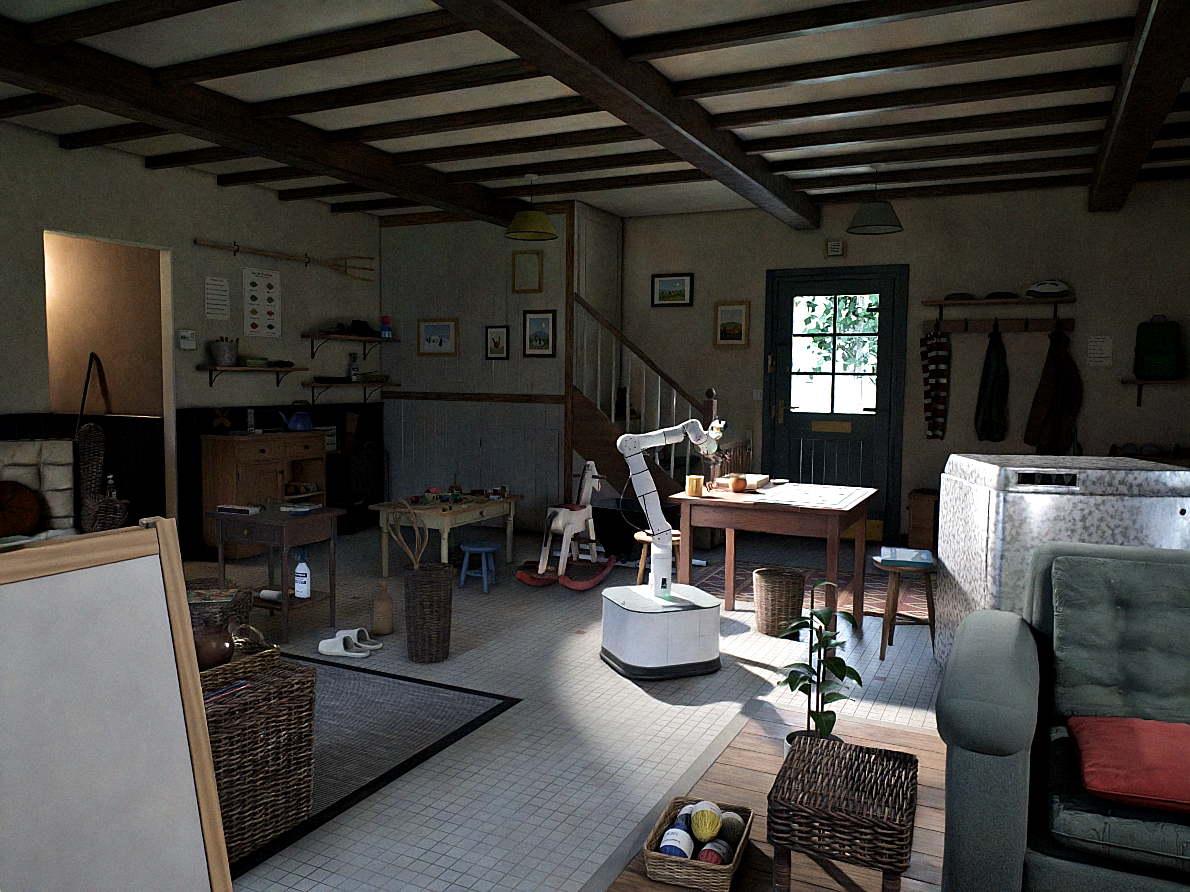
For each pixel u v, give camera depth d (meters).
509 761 2.981
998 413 6.377
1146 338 5.963
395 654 4.100
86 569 1.235
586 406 7.056
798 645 4.313
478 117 4.643
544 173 5.781
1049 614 2.467
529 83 4.215
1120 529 3.224
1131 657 2.246
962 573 3.617
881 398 6.894
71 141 5.205
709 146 4.641
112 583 1.266
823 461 7.128
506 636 4.402
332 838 2.475
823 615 2.652
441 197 6.058
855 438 6.999
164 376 6.052
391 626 4.428
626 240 7.750
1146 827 1.794
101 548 1.255
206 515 4.364
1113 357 6.198
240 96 4.470
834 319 7.020
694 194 6.732
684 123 4.307
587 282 7.186
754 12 3.365
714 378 7.475
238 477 6.089
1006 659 2.116
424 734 3.182
